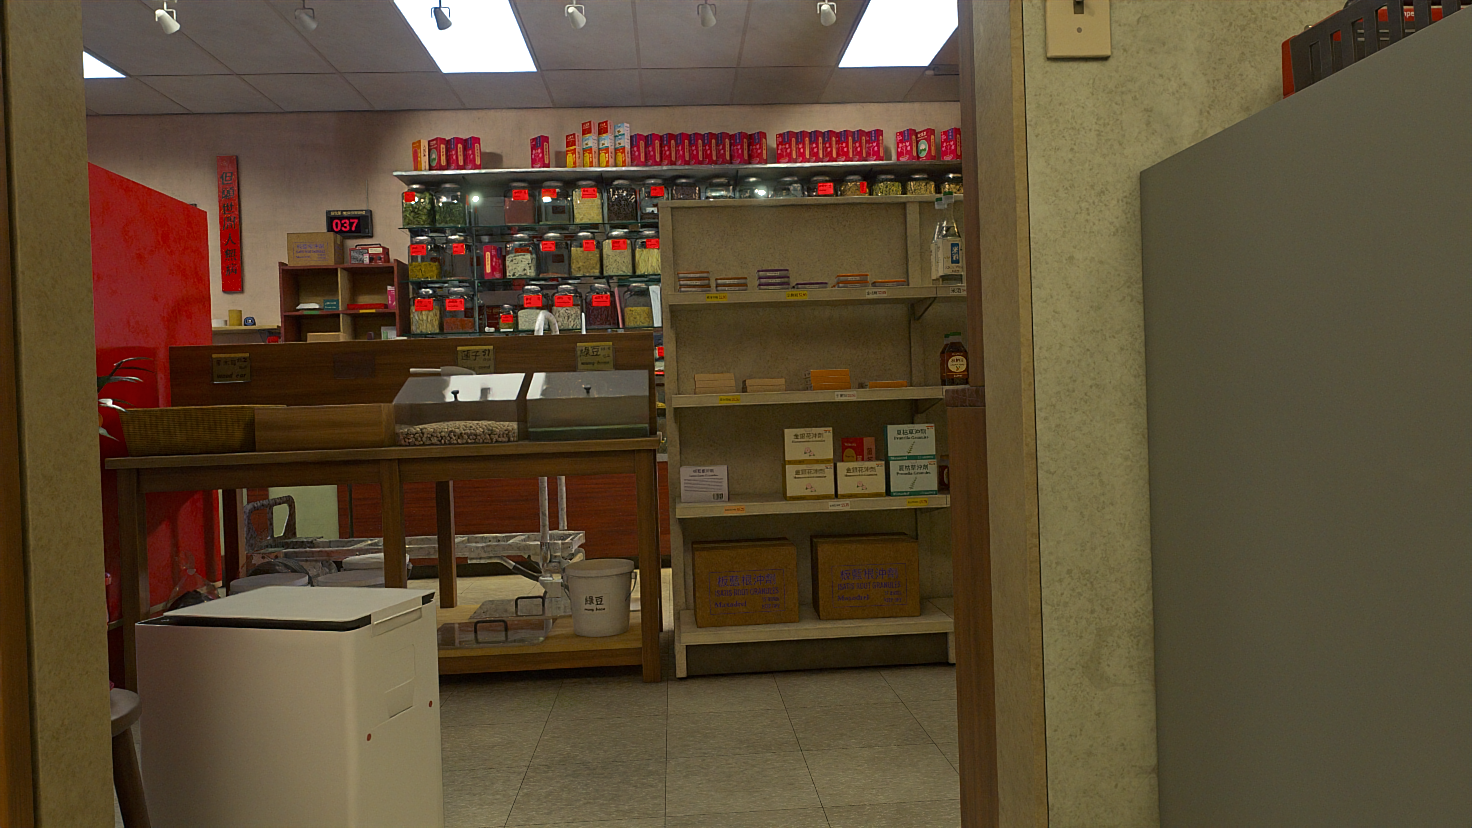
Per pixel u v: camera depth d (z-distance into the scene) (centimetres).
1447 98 61.9
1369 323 69.5
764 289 281.8
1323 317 74.4
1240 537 86.4
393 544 269.3
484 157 662.0
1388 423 68.0
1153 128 102.8
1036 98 102.0
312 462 269.3
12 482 93.9
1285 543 80.0
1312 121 74.8
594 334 304.1
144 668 162.4
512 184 640.8
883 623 277.0
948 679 266.9
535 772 208.7
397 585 269.5
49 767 97.7
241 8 487.4
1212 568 91.1
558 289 644.1
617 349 304.6
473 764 214.8
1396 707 68.2
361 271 648.4
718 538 306.6
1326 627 75.3
